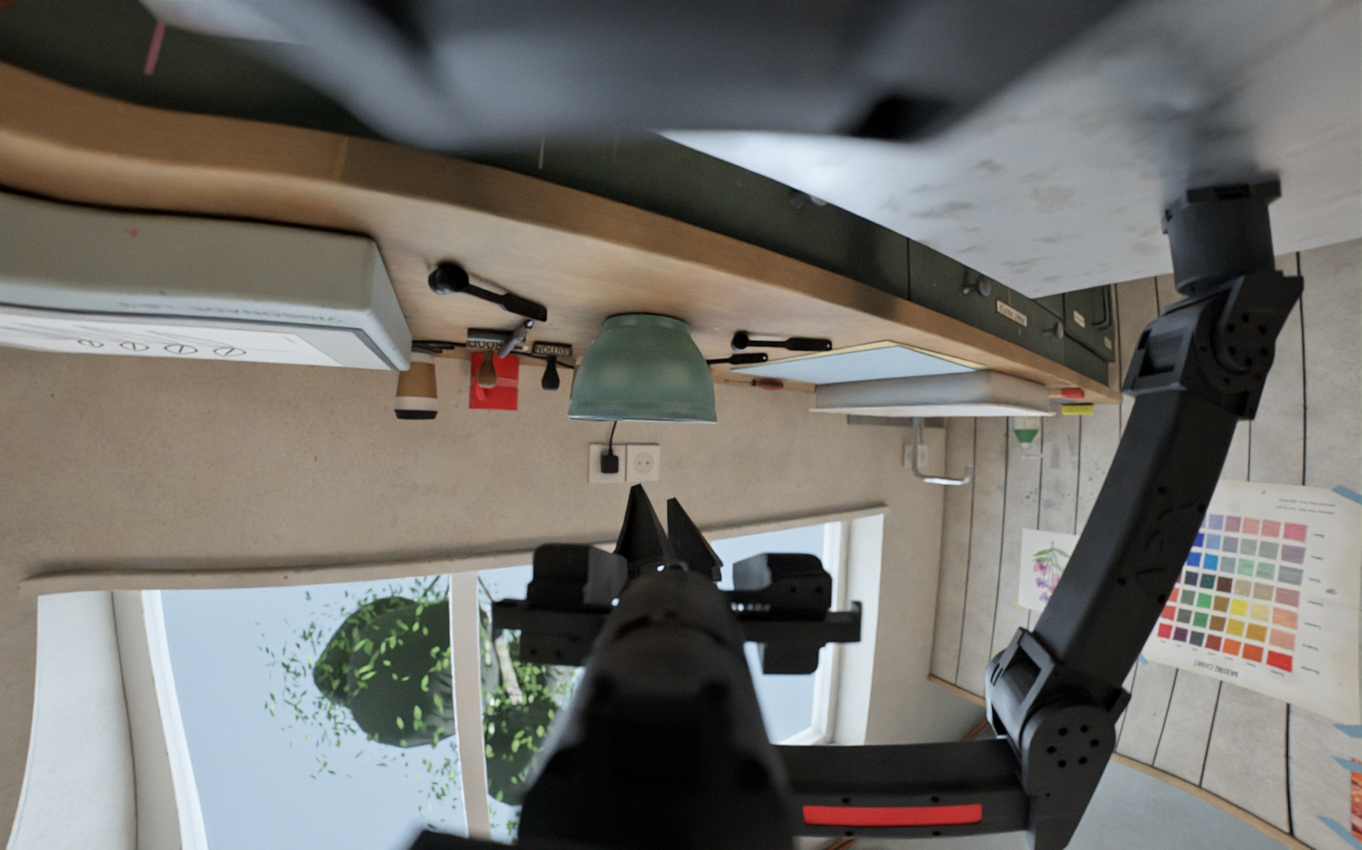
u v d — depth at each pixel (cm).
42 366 41.6
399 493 69.9
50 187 13.7
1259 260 17.1
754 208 33.7
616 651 10.5
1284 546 74.6
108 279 15.4
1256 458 81.4
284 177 16.5
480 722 88.5
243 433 57.6
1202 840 111.3
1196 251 19.9
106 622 51.4
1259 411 81.0
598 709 7.1
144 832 53.2
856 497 134.9
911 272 46.1
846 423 131.8
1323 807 68.9
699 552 39.9
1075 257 32.1
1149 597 19.7
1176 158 17.2
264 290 19.8
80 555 43.8
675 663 9.4
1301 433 73.1
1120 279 35.0
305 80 17.8
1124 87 13.9
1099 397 97.6
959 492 160.2
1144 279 107.1
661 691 7.2
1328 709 68.2
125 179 13.8
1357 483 66.4
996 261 35.1
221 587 53.4
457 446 75.0
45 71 12.5
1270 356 17.1
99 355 45.5
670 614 12.6
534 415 82.3
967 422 158.5
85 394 44.6
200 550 53.8
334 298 21.7
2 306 16.2
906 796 23.9
